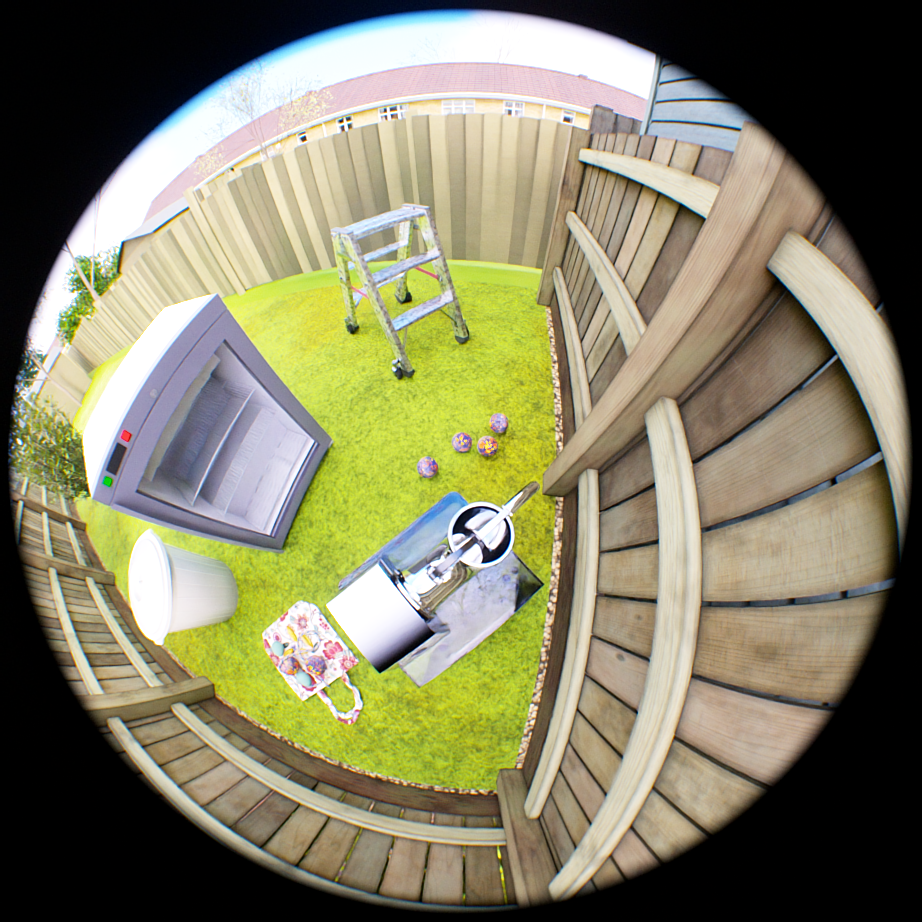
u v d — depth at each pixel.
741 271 0.149
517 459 1.179
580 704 0.498
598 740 0.344
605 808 0.143
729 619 0.202
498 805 0.458
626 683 0.370
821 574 0.078
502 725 0.717
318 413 1.295
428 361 1.416
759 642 0.132
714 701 0.150
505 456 1.185
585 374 0.951
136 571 0.452
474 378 1.362
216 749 0.303
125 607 0.668
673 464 0.378
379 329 1.547
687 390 0.385
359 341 1.508
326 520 1.072
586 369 0.967
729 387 0.271
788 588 0.121
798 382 0.134
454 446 1.141
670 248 0.353
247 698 0.677
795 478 0.145
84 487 0.610
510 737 0.688
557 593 0.942
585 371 0.957
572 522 0.948
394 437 1.229
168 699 0.340
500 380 1.357
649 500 0.496
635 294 0.553
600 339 0.823
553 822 0.233
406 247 1.134
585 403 0.894
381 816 0.324
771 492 0.184
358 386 1.358
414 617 0.458
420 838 0.246
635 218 0.454
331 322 1.615
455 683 0.807
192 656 0.709
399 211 0.867
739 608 0.191
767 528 0.181
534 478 1.143
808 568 0.099
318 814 0.250
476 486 1.132
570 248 1.116
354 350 1.476
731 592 0.217
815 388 0.106
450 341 1.480
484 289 1.722
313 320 1.646
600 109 0.353
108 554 0.834
